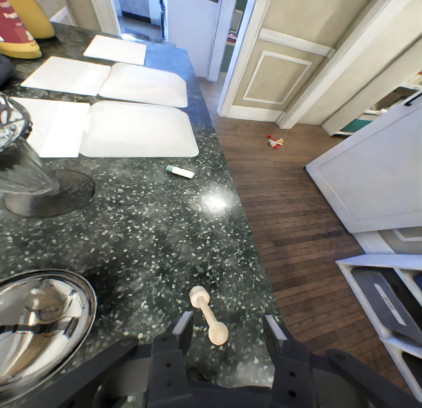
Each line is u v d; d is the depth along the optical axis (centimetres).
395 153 106.1
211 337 9.1
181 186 26.6
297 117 200.3
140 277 18.4
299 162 182.8
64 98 32.4
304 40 134.1
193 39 207.5
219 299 18.8
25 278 13.8
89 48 45.6
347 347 92.0
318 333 92.8
